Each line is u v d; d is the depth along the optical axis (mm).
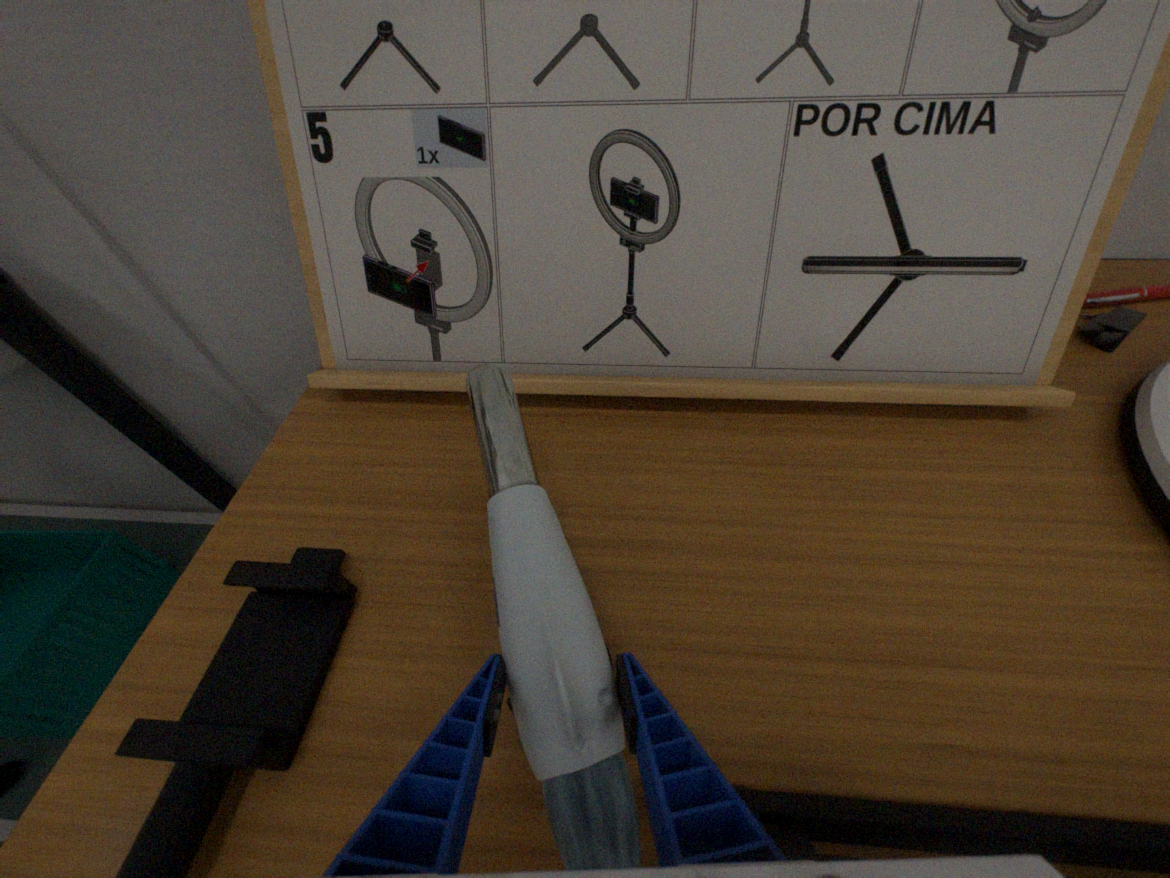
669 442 259
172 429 650
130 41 306
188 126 343
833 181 228
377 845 90
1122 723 167
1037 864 60
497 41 218
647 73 218
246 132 344
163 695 183
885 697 174
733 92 218
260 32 225
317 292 269
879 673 180
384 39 221
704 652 187
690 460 250
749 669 182
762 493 235
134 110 338
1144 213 344
